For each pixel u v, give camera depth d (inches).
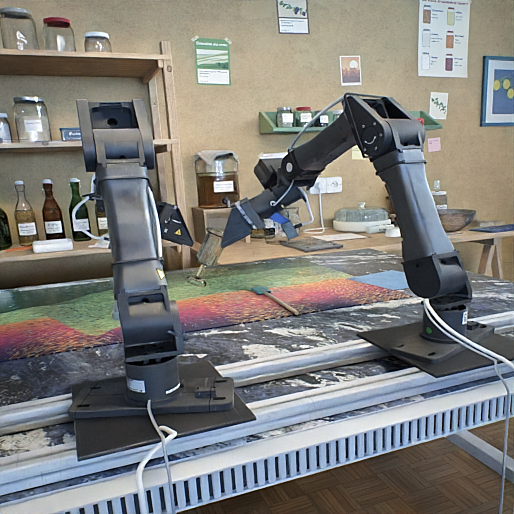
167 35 78.37
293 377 28.71
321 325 37.71
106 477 20.05
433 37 95.27
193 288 50.77
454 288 28.91
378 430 23.22
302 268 58.21
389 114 32.48
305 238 83.16
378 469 62.51
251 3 81.91
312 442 22.11
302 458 21.95
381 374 26.15
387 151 29.59
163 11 77.43
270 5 83.08
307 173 38.63
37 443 22.82
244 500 57.79
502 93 103.59
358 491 58.50
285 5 83.93
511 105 105.09
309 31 86.31
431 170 101.62
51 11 72.12
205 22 79.98
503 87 103.36
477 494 57.09
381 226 84.45
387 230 81.65
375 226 84.17
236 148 86.16
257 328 37.66
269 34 84.04
